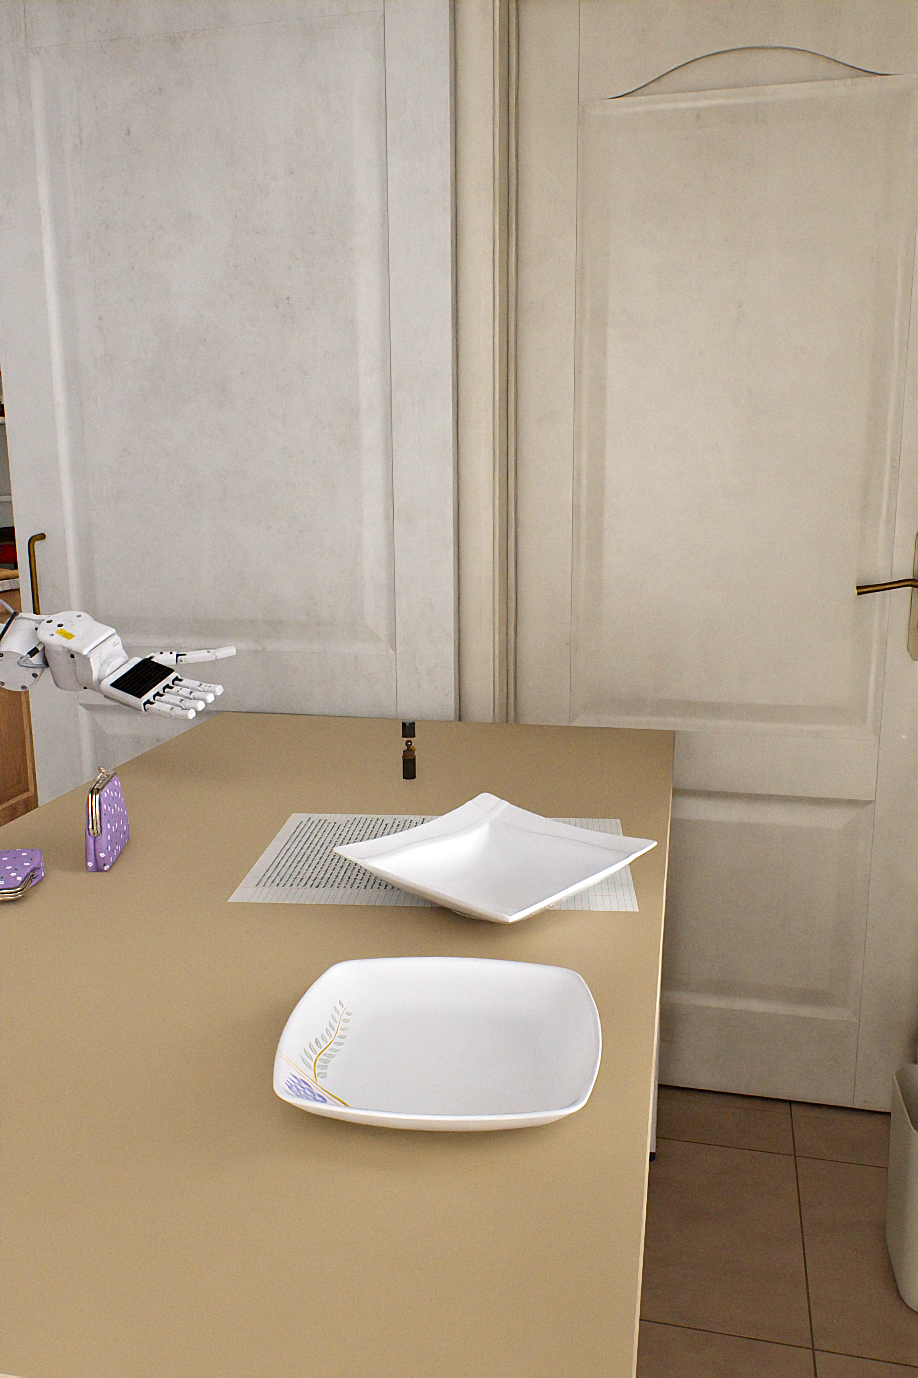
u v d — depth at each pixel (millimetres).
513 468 2012
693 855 2106
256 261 1913
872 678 1972
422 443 1905
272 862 1237
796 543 1951
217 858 1252
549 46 1886
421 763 1654
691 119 1861
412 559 1949
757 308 1891
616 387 1972
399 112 1806
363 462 1939
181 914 1094
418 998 885
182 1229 638
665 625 2034
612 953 999
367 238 1864
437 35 1769
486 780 1561
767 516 1954
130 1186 677
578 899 1125
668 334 1934
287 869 1215
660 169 1885
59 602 2133
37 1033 863
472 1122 685
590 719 2107
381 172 1838
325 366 1920
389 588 1977
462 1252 618
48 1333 562
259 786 1538
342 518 1967
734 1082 2175
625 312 1943
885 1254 1741
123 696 1553
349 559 1979
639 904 1112
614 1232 634
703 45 1831
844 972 2087
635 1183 677
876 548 1928
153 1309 577
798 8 1788
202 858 1252
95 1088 785
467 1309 576
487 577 1969
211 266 1933
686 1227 1806
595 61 1874
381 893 1144
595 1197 664
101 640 1578
